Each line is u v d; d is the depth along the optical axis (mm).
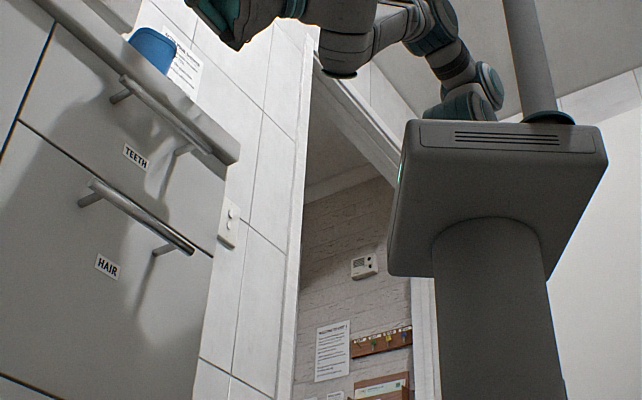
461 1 2666
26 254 673
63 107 773
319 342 3077
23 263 667
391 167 2875
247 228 1789
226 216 1711
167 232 783
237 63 2004
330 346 3030
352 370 2903
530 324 993
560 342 2274
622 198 2405
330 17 957
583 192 1040
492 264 1047
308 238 3474
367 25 974
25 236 678
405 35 1216
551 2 2650
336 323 3078
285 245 1912
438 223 1119
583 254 2385
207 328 1542
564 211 1079
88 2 1362
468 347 988
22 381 628
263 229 1847
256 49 2123
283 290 1829
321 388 2946
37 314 662
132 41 993
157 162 875
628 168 2450
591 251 2373
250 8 880
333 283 3220
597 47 2808
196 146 891
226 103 1890
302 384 3017
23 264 667
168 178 883
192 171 928
